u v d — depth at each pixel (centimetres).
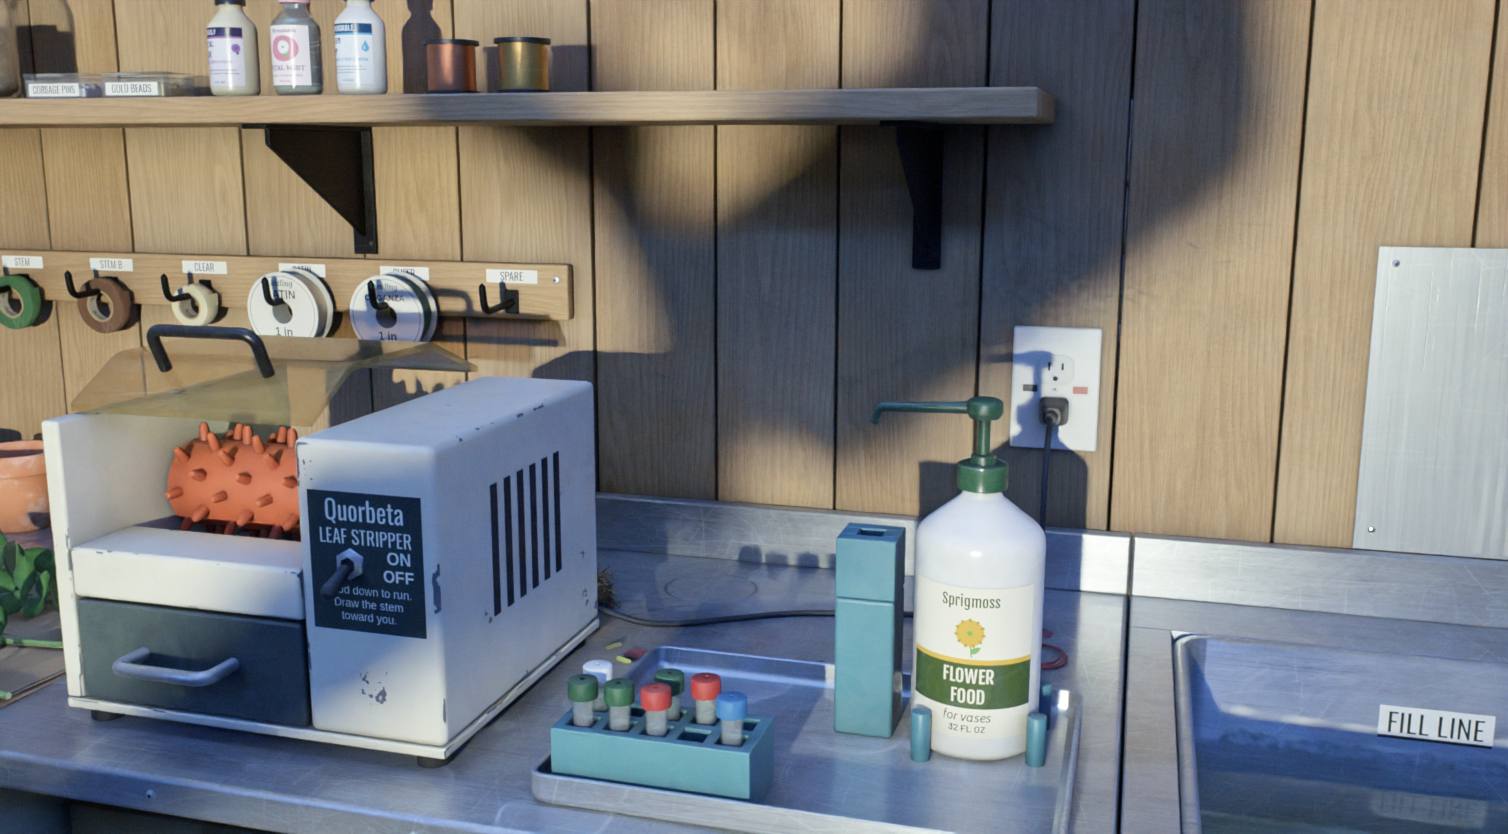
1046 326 131.9
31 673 111.5
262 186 154.2
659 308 143.2
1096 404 131.2
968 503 94.6
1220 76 123.3
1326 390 125.8
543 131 143.0
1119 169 127.4
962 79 129.8
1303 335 125.5
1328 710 118.8
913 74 131.0
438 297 148.1
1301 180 123.3
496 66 143.2
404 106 122.8
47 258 162.1
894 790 91.1
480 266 146.0
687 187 139.9
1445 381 122.3
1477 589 123.1
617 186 142.0
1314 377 125.9
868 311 136.5
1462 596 123.6
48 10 157.8
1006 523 93.3
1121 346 130.2
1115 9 125.0
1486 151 118.6
